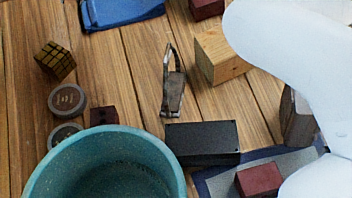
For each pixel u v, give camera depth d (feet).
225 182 2.523
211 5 3.102
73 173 2.250
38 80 3.058
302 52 1.142
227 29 1.306
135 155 2.268
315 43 1.125
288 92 2.399
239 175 2.364
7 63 2.786
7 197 2.304
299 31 1.132
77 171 2.266
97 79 3.016
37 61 2.945
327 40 1.120
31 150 2.647
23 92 2.811
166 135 2.558
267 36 1.179
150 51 3.105
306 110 2.235
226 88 2.874
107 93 2.944
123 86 2.963
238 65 2.785
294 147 2.599
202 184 2.527
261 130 2.684
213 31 2.769
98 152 2.247
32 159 2.621
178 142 2.511
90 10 3.228
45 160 2.047
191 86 2.915
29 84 3.002
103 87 2.974
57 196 2.199
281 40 1.158
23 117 2.667
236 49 1.333
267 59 1.224
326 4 1.288
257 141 2.646
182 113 2.803
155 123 2.782
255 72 2.920
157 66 3.027
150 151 2.134
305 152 2.576
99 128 2.111
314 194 1.180
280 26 1.152
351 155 1.236
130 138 2.131
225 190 2.498
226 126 2.563
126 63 3.068
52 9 3.418
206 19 3.216
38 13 3.407
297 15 1.143
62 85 2.904
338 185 1.179
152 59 3.065
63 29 3.296
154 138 2.052
